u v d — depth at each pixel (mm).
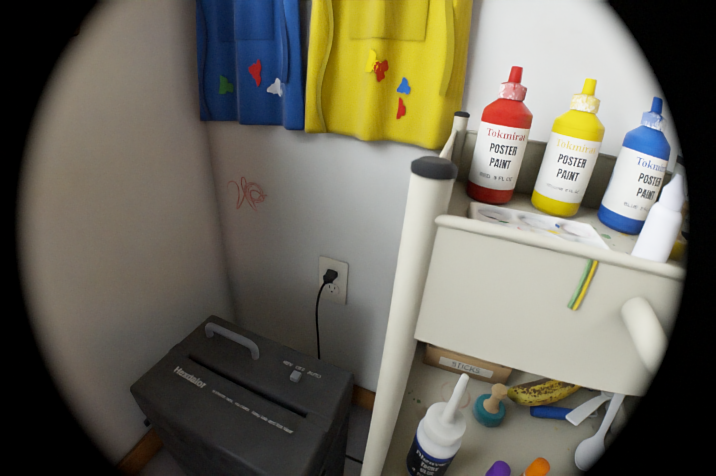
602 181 350
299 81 477
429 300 150
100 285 468
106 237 466
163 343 627
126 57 424
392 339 168
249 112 534
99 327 475
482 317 142
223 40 503
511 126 304
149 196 531
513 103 303
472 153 401
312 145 546
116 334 511
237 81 514
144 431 599
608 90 345
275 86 513
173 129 548
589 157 291
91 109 396
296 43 450
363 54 430
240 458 330
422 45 399
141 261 541
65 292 409
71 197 397
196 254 677
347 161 533
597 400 365
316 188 581
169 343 644
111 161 448
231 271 788
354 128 486
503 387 373
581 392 422
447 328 153
